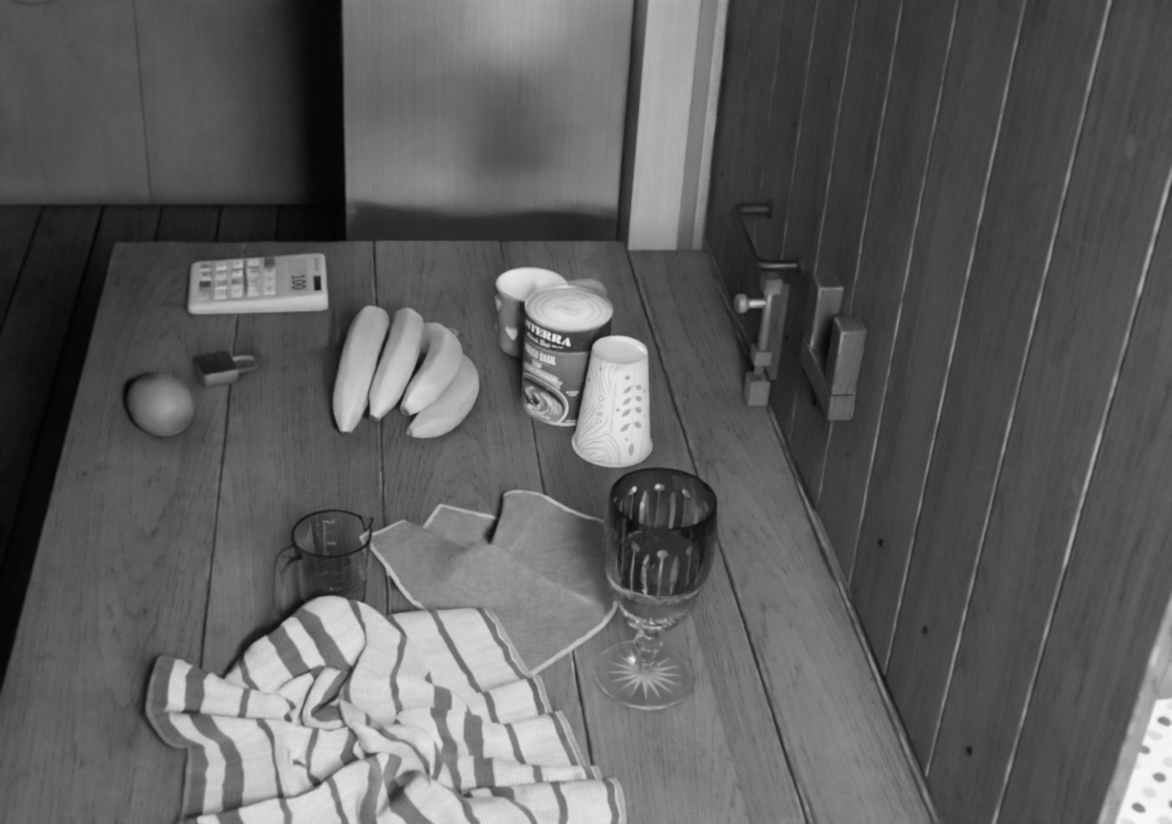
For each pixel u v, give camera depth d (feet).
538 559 4.815
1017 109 3.486
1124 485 3.026
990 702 3.690
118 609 4.530
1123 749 3.053
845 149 4.712
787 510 5.112
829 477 4.927
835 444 4.859
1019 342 3.495
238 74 13.089
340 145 13.518
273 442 5.263
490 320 6.014
